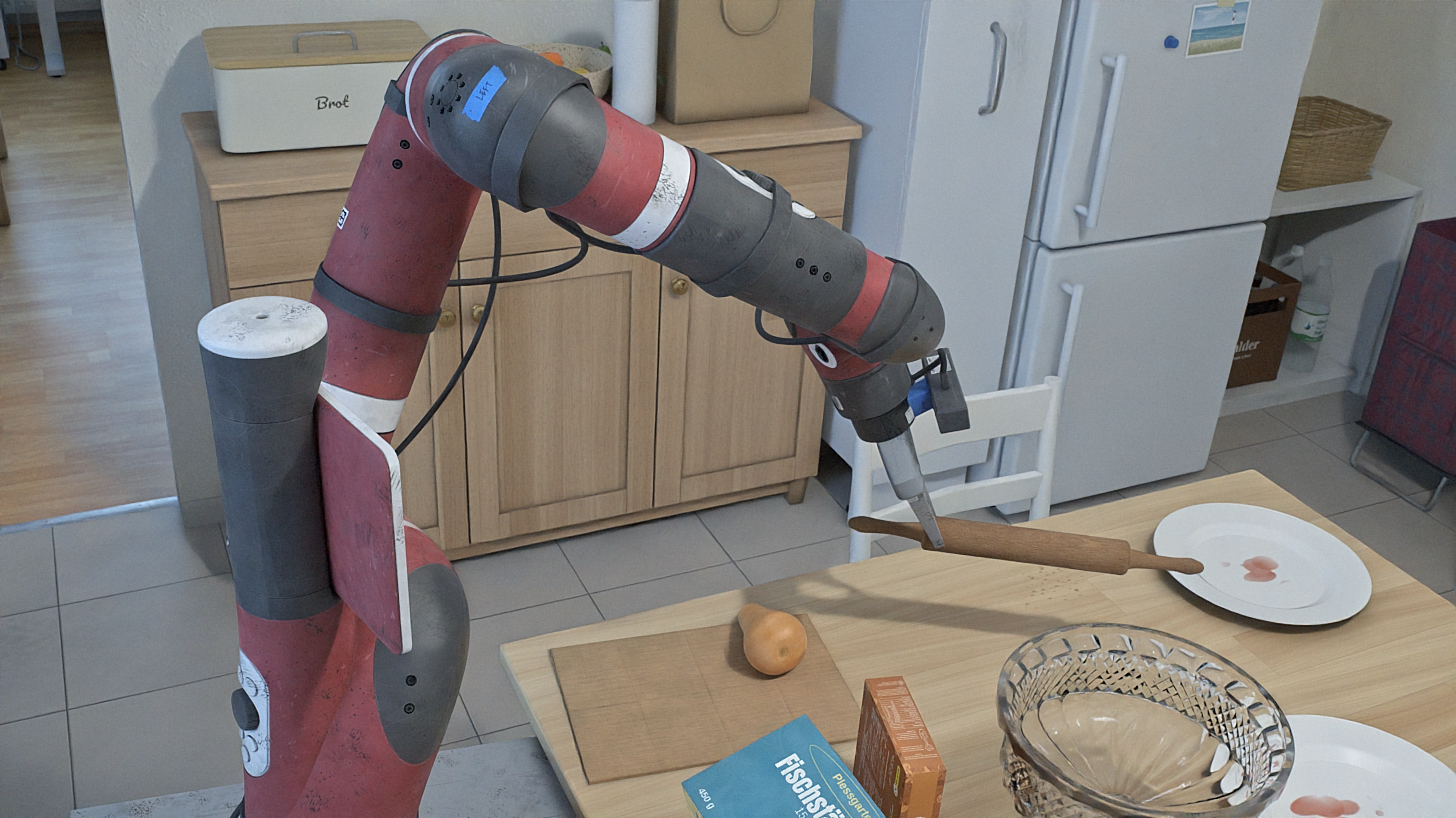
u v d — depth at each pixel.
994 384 3.029
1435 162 3.572
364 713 1.036
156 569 2.862
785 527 3.128
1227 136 2.894
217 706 2.510
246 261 2.374
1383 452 3.587
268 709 1.019
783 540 3.082
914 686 1.503
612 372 2.804
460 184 1.161
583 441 2.851
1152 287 3.004
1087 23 2.624
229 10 2.569
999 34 2.584
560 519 2.907
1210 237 3.010
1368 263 3.768
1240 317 3.171
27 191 4.686
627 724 1.419
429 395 2.652
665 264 1.091
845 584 1.662
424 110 1.036
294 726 1.022
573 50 2.791
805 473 3.139
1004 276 2.898
